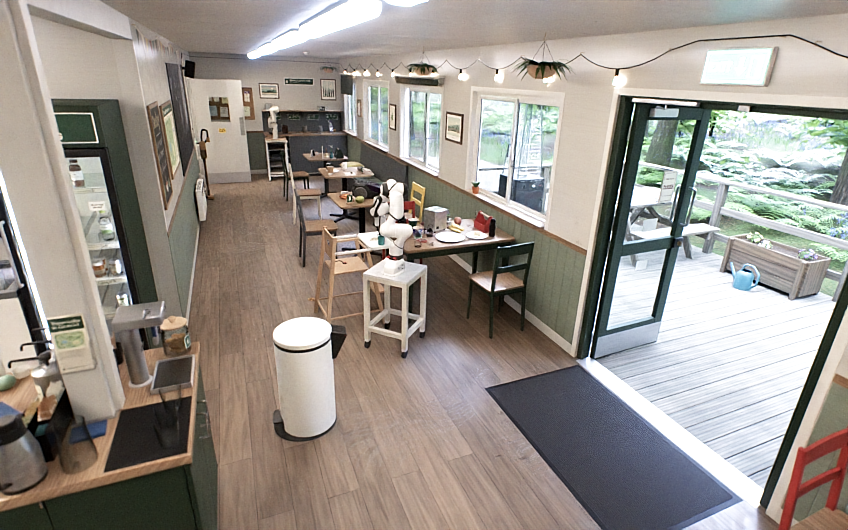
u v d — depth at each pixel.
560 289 3.952
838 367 2.136
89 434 1.673
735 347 4.136
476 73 4.848
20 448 1.424
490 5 2.090
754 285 5.202
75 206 1.565
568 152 3.671
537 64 3.170
